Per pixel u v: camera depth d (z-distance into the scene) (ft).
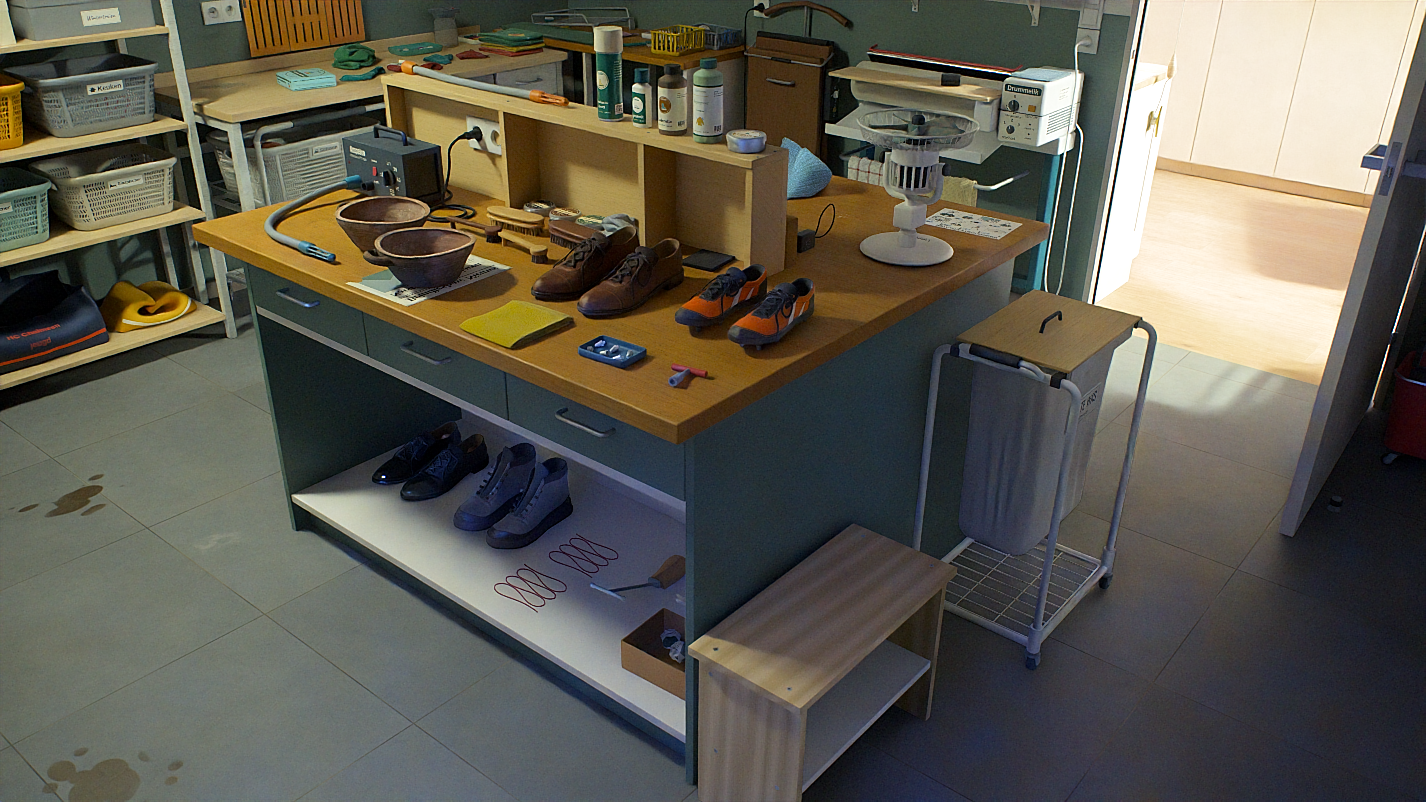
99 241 12.732
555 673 8.774
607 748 8.120
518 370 6.938
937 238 8.809
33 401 12.766
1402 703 8.626
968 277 8.439
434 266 7.724
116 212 13.017
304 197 9.413
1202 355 14.208
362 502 10.239
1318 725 8.406
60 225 13.079
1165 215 19.235
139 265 14.645
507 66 15.759
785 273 8.248
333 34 15.672
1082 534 10.619
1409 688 8.776
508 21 17.985
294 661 8.914
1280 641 9.263
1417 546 10.503
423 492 10.255
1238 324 15.097
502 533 9.532
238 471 11.464
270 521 10.665
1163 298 15.890
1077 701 8.606
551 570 9.350
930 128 8.191
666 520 10.032
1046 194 14.022
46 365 12.834
